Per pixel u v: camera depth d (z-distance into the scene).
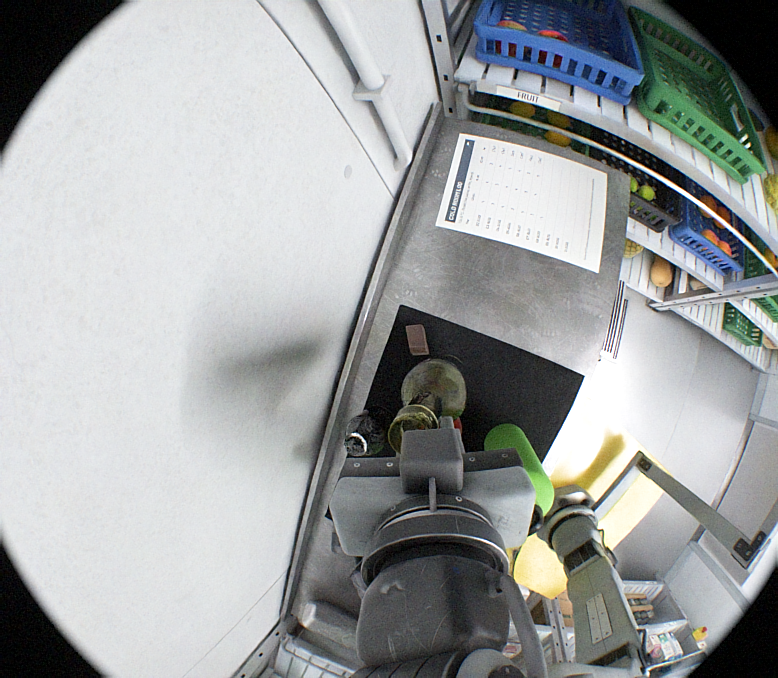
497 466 0.154
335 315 0.416
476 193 0.454
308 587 0.578
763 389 0.739
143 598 0.140
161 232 0.132
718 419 0.925
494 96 0.604
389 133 0.313
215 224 0.171
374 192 0.385
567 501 0.564
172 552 0.190
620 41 0.230
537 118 0.661
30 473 0.059
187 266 0.162
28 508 0.051
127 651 0.088
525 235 0.438
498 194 0.445
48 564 0.051
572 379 0.426
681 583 0.774
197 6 0.054
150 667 0.109
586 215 0.407
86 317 0.098
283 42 0.127
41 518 0.059
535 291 0.441
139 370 0.145
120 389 0.131
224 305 0.210
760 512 0.475
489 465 0.157
